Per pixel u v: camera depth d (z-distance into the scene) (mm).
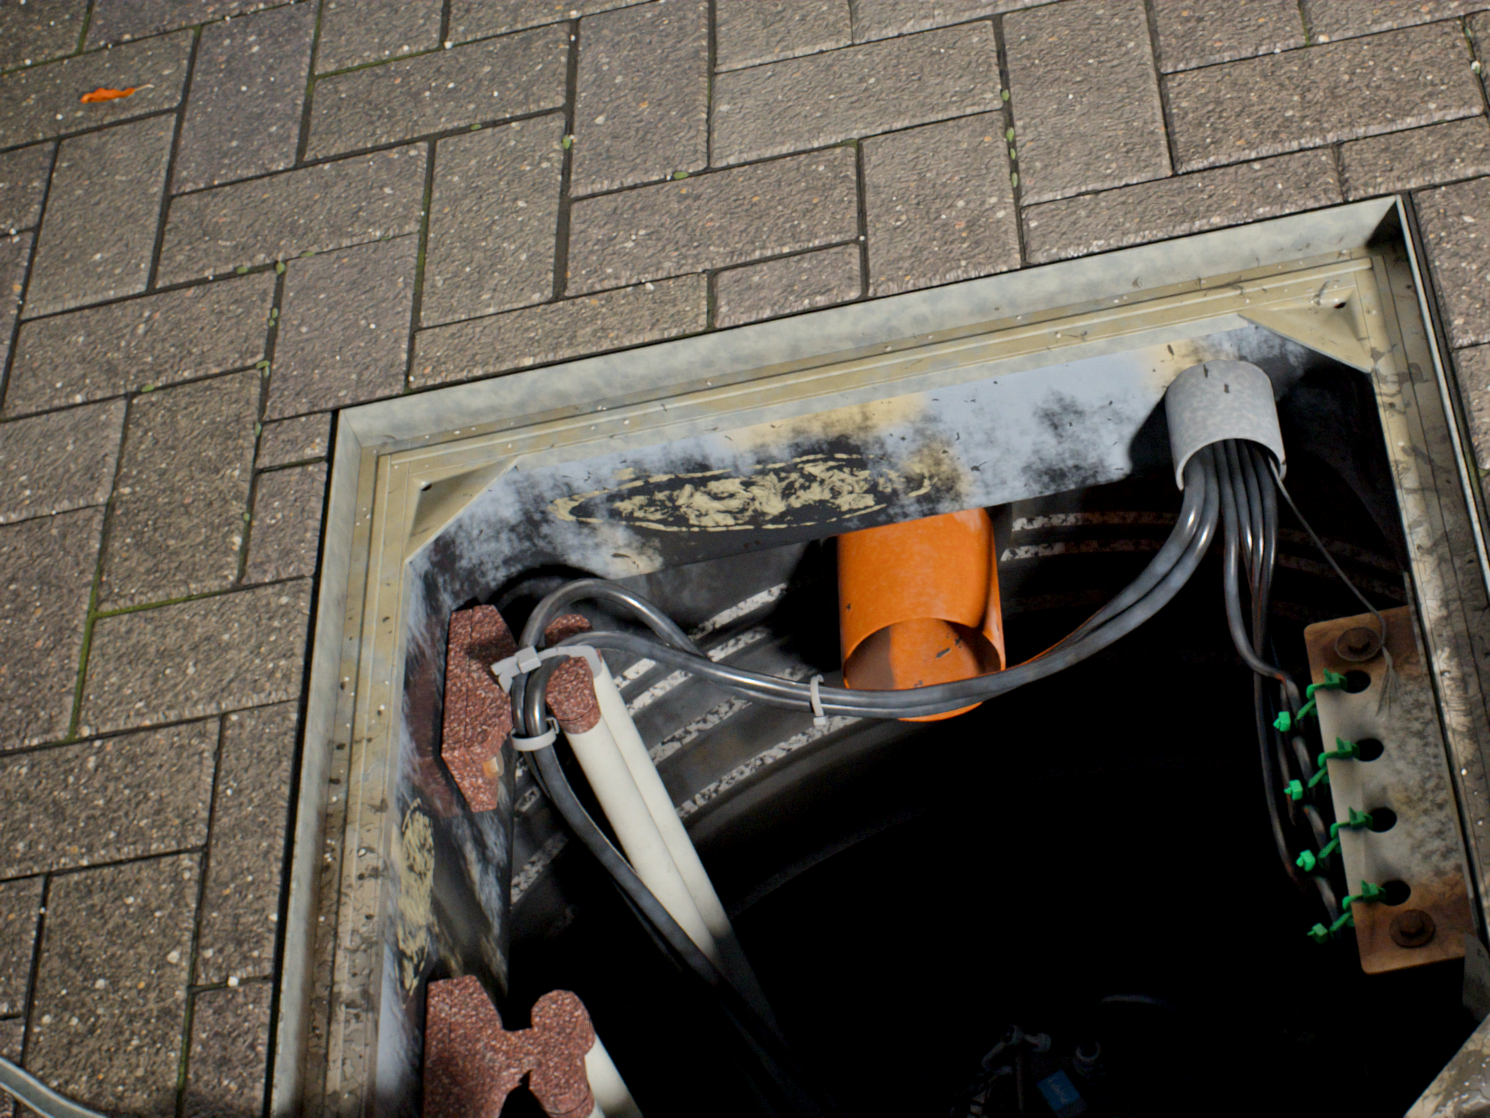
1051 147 2065
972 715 2439
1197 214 1990
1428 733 1831
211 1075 1673
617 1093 1841
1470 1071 1556
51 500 2029
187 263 2174
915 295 1992
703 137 2151
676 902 2110
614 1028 2407
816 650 2358
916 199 2055
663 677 2301
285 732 1841
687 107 2175
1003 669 2179
